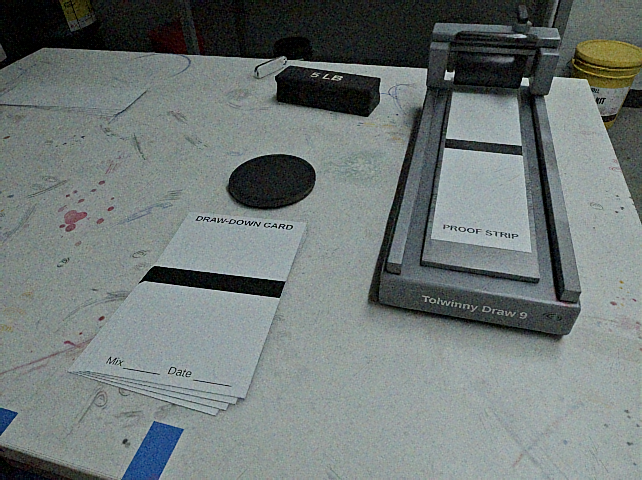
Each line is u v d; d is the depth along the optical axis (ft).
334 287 1.349
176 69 2.698
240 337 1.209
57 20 8.174
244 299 1.308
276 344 1.206
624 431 0.992
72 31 8.413
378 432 1.017
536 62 1.800
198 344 1.197
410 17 8.230
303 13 8.680
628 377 1.089
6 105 2.429
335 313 1.276
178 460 0.989
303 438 1.014
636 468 0.934
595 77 7.079
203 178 1.812
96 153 1.998
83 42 8.642
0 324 1.295
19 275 1.442
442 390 1.087
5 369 1.180
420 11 8.120
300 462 0.976
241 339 1.204
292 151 1.937
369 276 1.376
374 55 8.849
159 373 1.136
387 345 1.189
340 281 1.366
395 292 1.214
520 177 1.464
